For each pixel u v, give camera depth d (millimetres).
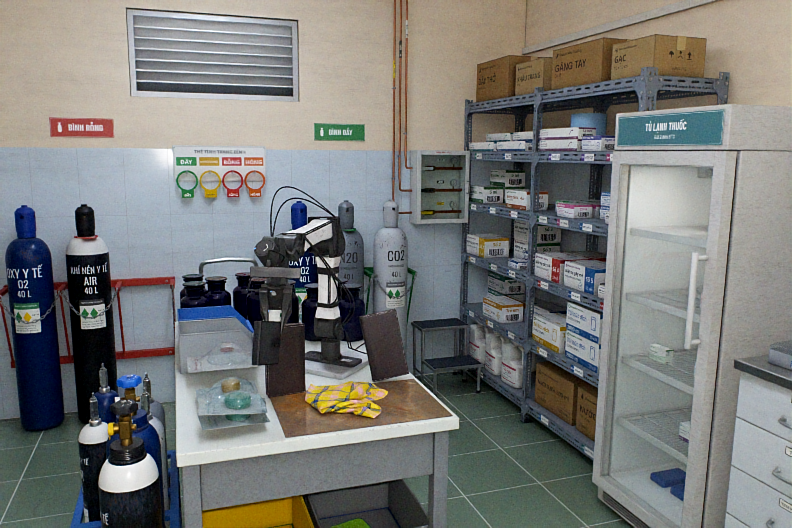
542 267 3633
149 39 3831
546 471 3287
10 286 3555
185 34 3911
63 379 3938
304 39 4079
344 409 1717
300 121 4152
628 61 2968
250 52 4071
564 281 3436
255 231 4171
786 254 2312
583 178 3988
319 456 1600
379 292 4278
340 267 4129
